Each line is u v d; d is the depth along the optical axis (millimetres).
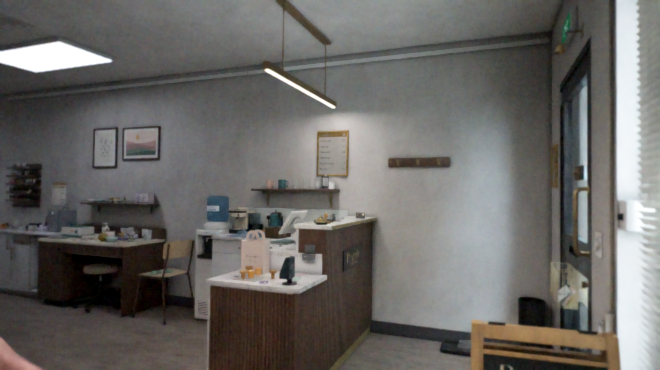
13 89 5670
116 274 5096
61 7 3104
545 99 3445
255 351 2477
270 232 3769
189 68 4603
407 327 3797
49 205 5558
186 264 4719
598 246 1873
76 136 5409
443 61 3751
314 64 4187
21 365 1586
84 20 3336
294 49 3951
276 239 3698
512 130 3529
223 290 2580
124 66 4558
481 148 3615
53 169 5549
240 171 4493
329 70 4150
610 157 1696
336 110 4111
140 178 4999
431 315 3729
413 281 3795
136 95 5057
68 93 5453
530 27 3367
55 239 4656
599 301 1904
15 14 3238
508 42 3539
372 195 3956
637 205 1544
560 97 2976
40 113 5671
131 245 4381
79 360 3190
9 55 4100
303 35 3597
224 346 2558
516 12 3094
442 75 3751
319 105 4179
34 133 5704
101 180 5228
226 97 4584
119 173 5122
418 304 3773
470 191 3638
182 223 4755
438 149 3746
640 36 1489
